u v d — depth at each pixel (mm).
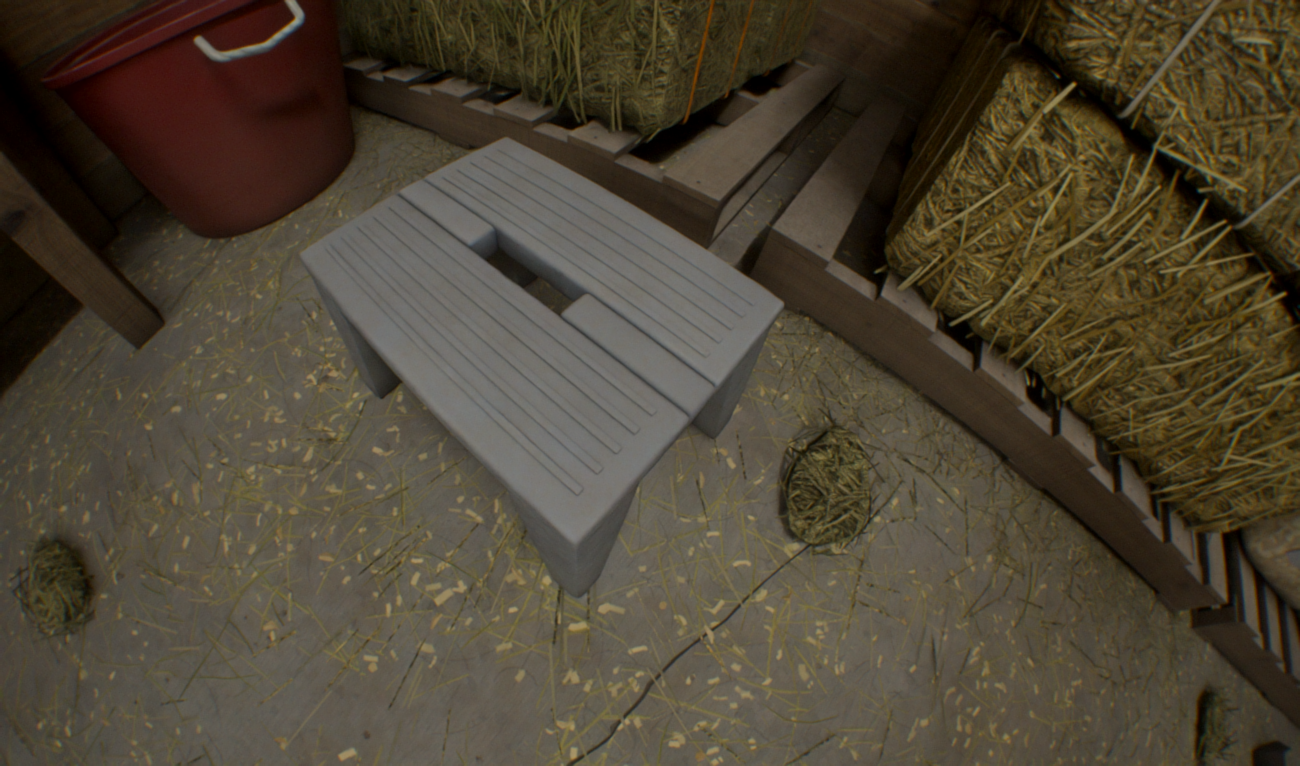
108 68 263
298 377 514
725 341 317
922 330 532
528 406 272
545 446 262
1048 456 509
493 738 354
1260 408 245
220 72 381
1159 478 419
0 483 329
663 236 365
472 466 491
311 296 581
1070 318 404
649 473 513
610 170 654
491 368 284
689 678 405
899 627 446
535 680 389
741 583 460
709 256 360
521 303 311
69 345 472
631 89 571
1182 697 373
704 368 303
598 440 268
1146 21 156
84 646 283
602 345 304
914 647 434
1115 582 489
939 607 460
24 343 452
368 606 399
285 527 421
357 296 301
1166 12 139
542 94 646
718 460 527
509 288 318
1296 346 189
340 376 523
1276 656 292
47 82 235
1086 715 378
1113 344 377
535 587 436
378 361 440
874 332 590
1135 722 362
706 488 511
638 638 422
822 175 674
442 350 286
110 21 378
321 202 688
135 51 269
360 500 452
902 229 498
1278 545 322
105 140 361
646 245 357
